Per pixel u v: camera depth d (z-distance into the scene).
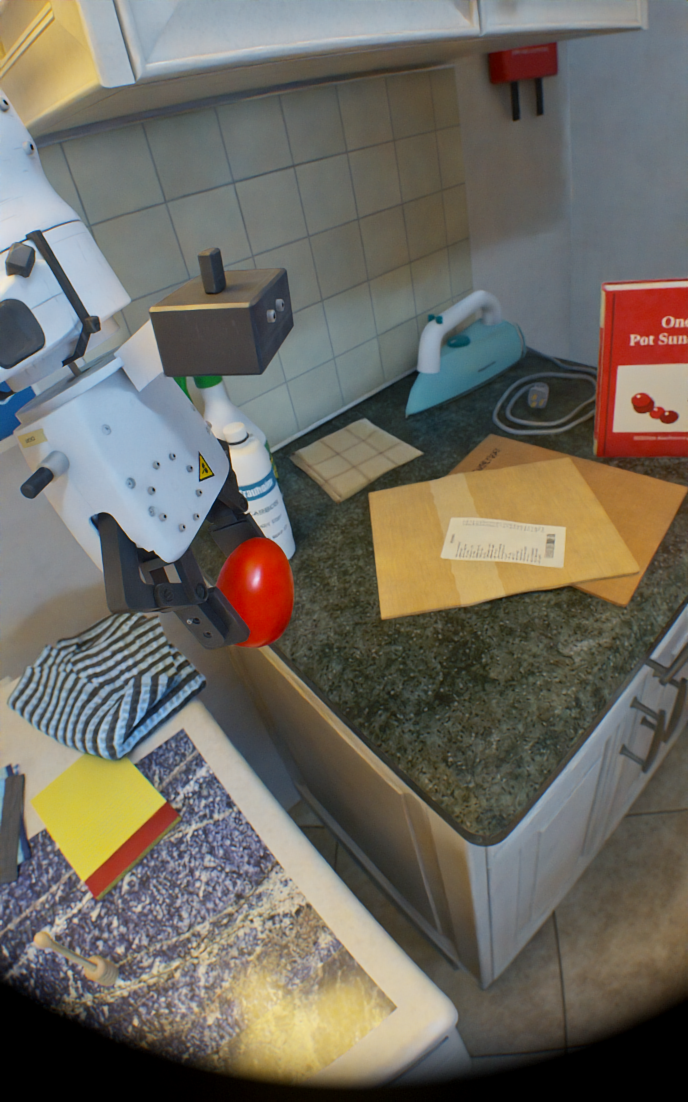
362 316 0.952
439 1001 0.352
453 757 0.456
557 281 1.327
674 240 1.130
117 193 0.644
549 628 0.547
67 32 0.325
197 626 0.311
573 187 1.245
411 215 0.953
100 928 0.420
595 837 0.922
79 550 0.759
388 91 0.843
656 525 0.630
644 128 1.066
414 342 1.056
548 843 0.685
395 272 0.970
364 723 0.506
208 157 0.700
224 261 0.760
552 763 0.446
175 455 0.299
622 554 0.598
